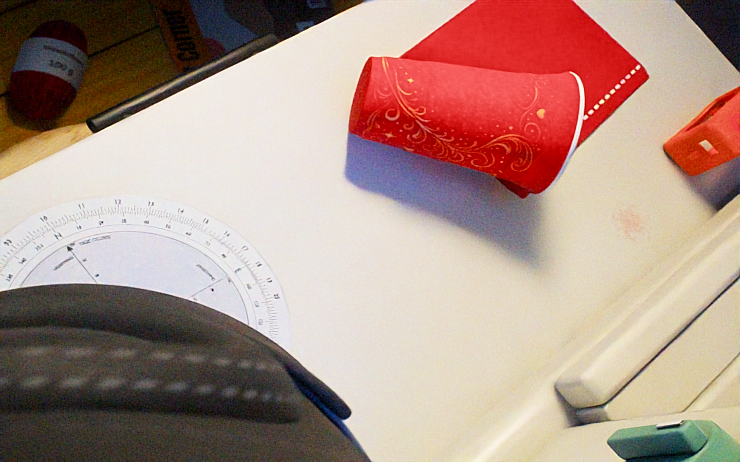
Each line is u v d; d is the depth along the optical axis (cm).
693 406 48.4
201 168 50.8
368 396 49.8
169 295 22.8
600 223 59.8
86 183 48.1
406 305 52.6
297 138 53.6
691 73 67.7
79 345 10.5
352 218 53.2
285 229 51.4
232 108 52.7
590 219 59.6
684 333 49.9
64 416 9.6
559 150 51.7
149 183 49.3
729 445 33.2
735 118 60.8
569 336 55.9
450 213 55.8
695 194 63.8
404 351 51.5
